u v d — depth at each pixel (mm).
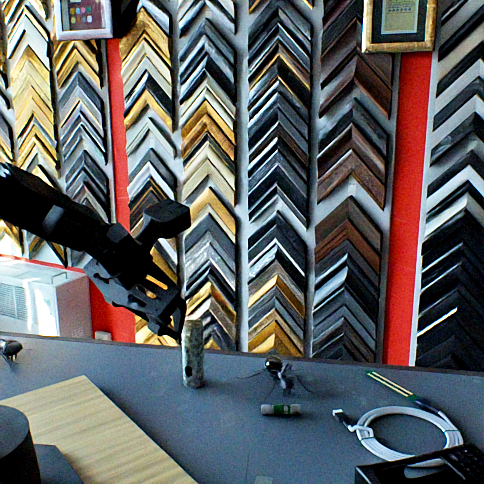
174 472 635
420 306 1779
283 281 1998
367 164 1765
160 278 680
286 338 2038
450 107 1615
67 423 728
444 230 1665
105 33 2027
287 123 1856
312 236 1927
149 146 2169
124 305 672
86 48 2168
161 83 2057
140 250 666
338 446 708
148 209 709
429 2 1541
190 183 2088
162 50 2027
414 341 1835
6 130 2489
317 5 1752
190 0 1935
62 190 2436
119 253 632
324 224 1864
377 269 1821
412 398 808
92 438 697
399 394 829
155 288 673
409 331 1849
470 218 1624
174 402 808
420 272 1778
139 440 693
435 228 1704
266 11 1812
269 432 737
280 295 2015
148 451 672
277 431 739
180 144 2100
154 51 2038
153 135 2148
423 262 1737
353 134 1757
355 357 1930
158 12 1997
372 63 1683
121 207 2316
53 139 2367
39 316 2398
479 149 1621
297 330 2009
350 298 1884
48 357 944
